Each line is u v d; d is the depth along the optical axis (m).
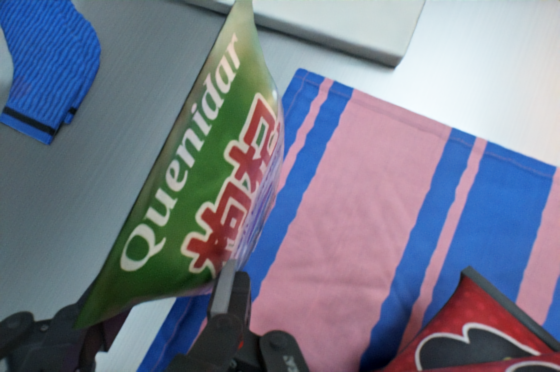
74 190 0.311
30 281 0.292
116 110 0.330
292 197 0.281
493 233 0.253
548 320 0.233
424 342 0.185
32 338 0.136
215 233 0.149
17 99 0.341
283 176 0.287
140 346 0.265
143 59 0.344
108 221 0.298
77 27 0.363
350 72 0.309
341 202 0.275
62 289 0.286
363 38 0.295
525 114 0.276
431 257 0.254
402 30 0.292
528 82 0.284
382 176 0.276
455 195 0.265
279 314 0.257
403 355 0.187
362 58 0.311
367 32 0.296
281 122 0.183
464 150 0.274
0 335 0.131
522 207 0.256
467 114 0.283
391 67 0.305
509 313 0.192
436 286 0.248
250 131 0.154
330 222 0.271
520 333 0.180
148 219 0.123
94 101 0.337
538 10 0.301
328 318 0.251
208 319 0.138
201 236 0.142
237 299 0.149
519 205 0.256
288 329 0.253
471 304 0.190
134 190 0.303
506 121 0.277
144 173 0.307
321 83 0.308
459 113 0.284
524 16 0.302
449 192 0.266
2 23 0.376
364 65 0.309
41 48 0.356
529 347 0.175
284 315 0.256
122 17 0.364
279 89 0.313
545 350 0.176
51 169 0.321
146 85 0.334
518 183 0.261
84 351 0.138
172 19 0.354
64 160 0.322
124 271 0.120
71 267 0.291
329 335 0.248
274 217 0.277
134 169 0.309
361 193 0.275
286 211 0.278
